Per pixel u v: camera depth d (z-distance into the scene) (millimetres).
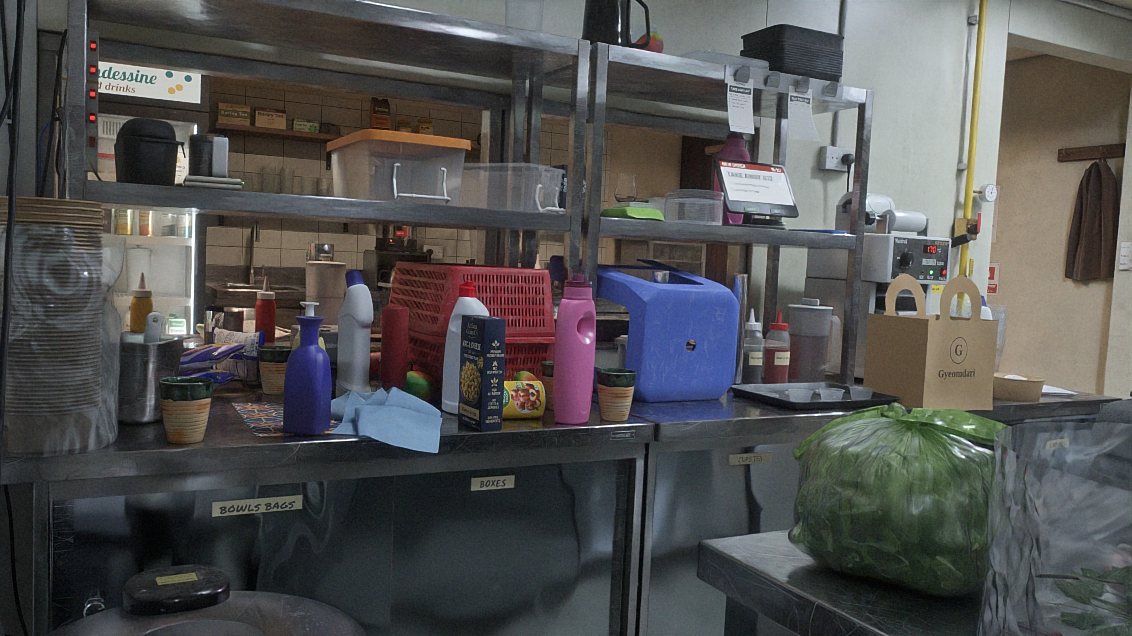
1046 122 4449
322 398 1558
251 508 1504
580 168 2093
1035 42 3486
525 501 1768
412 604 1675
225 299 4239
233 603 1214
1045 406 2416
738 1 2780
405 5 2299
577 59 2069
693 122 2766
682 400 2134
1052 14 3469
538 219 2054
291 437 1534
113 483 1402
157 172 1726
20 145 1937
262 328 2374
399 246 4893
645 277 5555
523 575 1780
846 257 2704
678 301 2082
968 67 3278
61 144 1767
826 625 750
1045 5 3446
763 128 2865
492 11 2410
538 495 1780
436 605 1698
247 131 4569
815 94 2400
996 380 2450
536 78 2382
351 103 5008
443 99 2390
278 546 1531
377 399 1728
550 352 2009
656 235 2206
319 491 1557
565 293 1775
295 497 1537
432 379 1947
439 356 1927
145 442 1445
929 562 761
